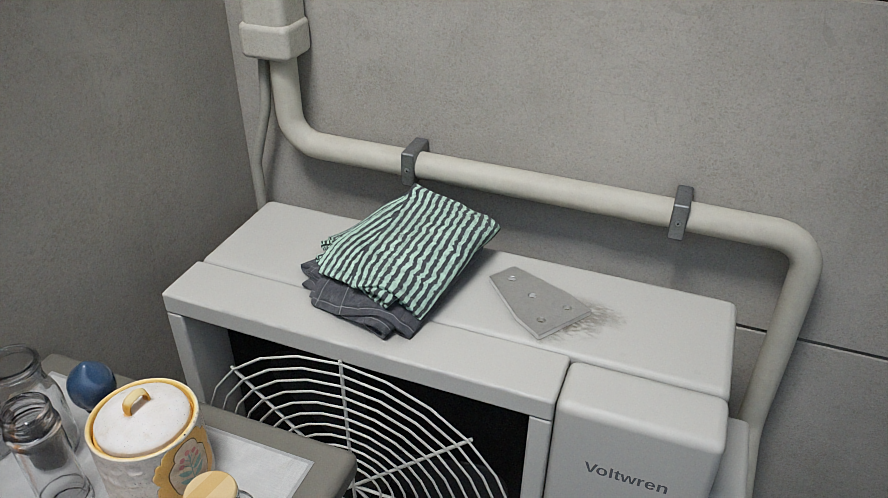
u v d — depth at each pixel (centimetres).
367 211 111.9
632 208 89.4
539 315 83.1
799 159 83.6
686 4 79.0
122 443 60.4
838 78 77.3
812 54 77.0
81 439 71.6
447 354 78.7
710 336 81.3
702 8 78.6
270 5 91.1
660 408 72.3
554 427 75.5
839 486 107.4
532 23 86.5
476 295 87.2
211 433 72.5
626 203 89.5
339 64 99.4
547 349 79.9
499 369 76.8
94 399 66.3
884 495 105.2
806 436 104.7
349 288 83.7
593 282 89.4
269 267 91.6
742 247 92.3
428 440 95.6
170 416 62.6
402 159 97.4
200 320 87.2
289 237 97.2
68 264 84.0
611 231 98.1
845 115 79.1
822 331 94.5
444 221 89.3
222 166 108.6
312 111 105.4
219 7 99.9
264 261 92.6
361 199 111.0
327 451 70.9
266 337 84.2
